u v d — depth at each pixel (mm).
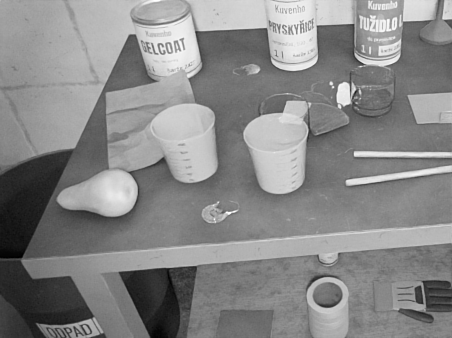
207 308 1433
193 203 764
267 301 1451
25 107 1280
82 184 727
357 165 830
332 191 784
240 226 729
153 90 994
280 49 1024
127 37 1163
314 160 840
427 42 1148
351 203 765
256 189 787
